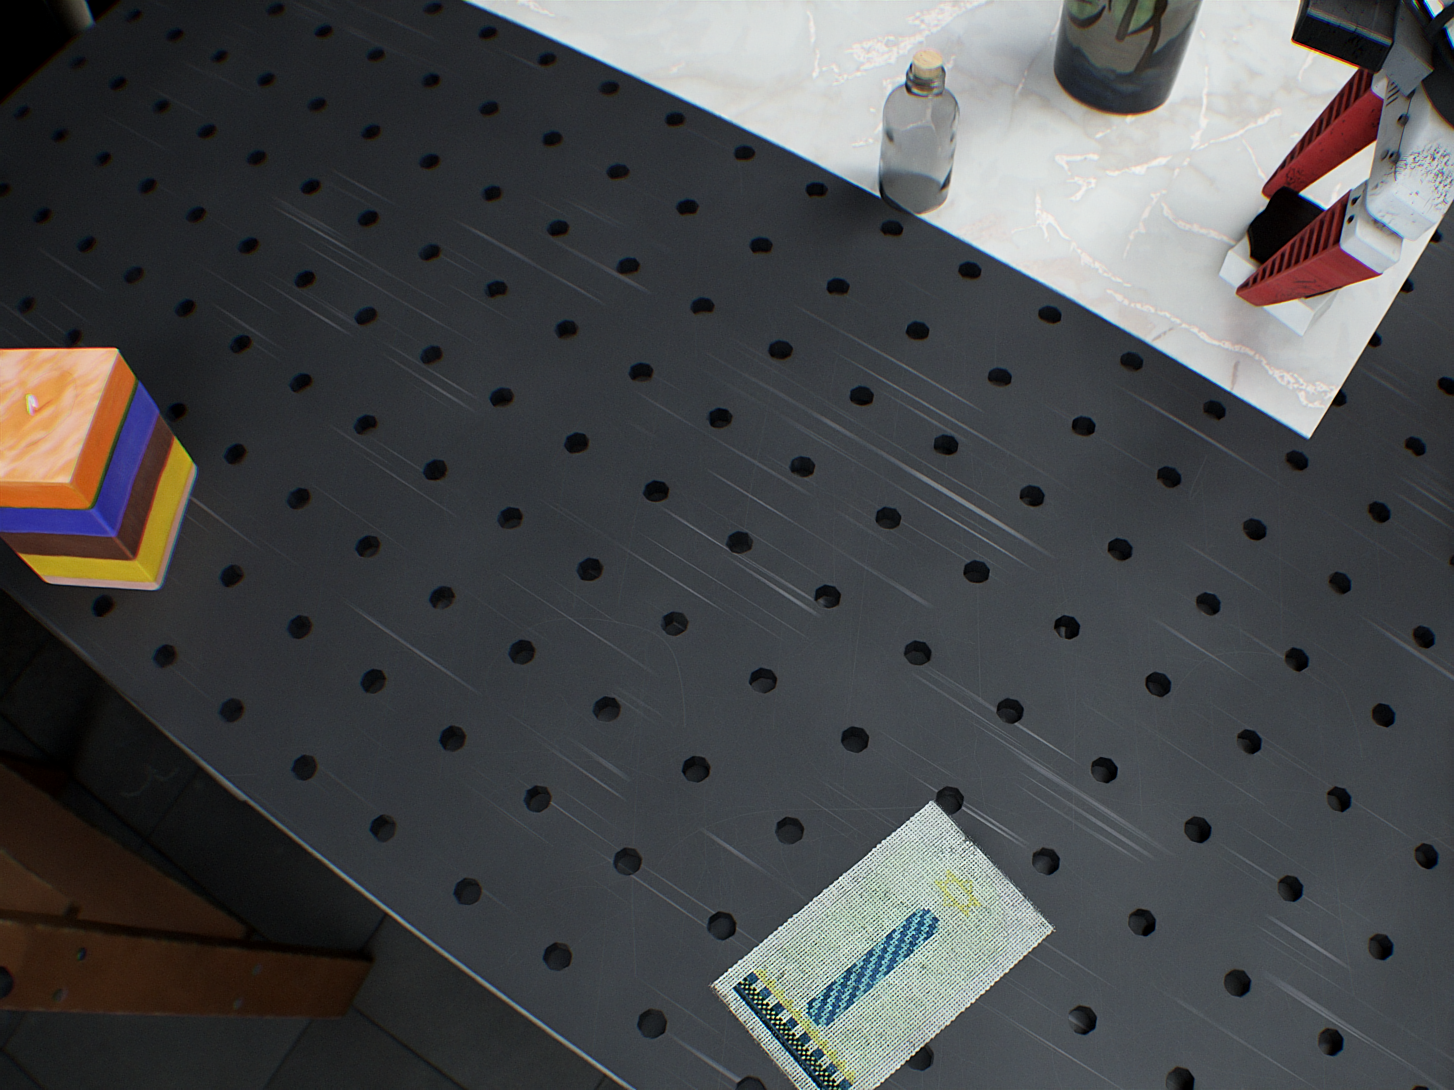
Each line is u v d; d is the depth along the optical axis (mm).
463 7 759
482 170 713
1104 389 696
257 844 1438
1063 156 748
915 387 686
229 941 1131
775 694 624
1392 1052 594
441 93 732
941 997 585
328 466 643
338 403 655
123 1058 1341
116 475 553
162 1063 1345
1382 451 701
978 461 674
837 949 587
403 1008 1396
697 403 671
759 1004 577
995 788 618
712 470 659
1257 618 660
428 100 730
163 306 668
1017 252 720
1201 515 676
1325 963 605
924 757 620
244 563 621
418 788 593
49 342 655
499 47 748
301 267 682
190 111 717
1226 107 776
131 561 583
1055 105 762
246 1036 1367
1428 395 717
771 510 655
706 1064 566
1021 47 778
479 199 706
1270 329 719
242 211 693
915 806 612
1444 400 718
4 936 814
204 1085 1344
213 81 727
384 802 590
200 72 729
